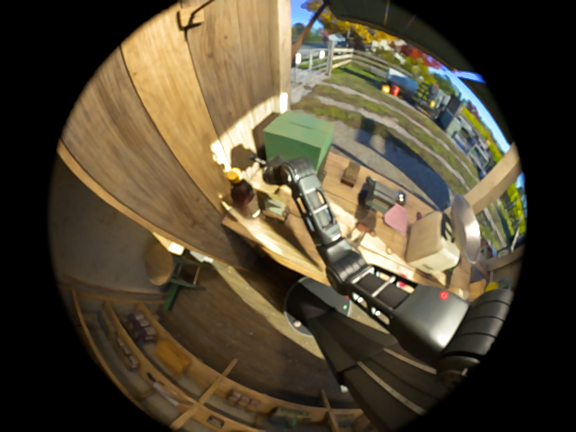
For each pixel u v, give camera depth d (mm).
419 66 3896
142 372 245
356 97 2893
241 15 116
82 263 261
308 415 424
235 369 961
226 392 566
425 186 1800
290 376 946
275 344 1109
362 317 1185
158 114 184
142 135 176
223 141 424
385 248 567
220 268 1397
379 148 2064
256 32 206
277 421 374
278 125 491
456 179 1943
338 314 871
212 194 496
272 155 579
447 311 83
